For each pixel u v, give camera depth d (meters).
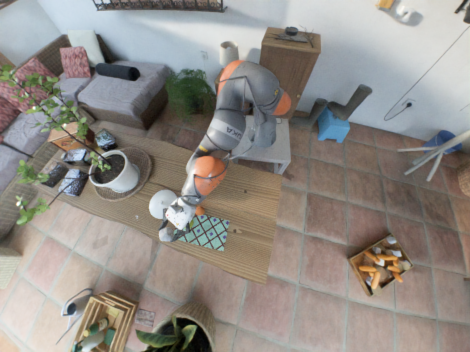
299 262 1.246
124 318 0.959
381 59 1.281
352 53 1.325
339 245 1.293
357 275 1.169
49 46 1.760
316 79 1.640
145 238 1.357
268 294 1.149
